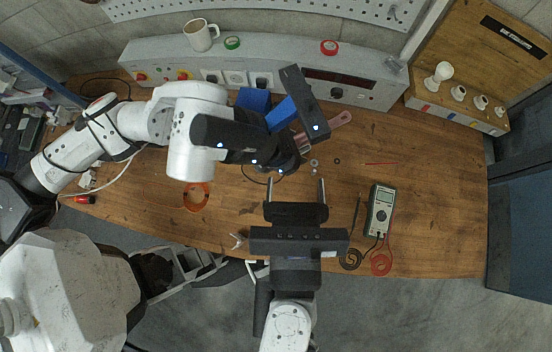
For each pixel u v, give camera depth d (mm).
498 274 1271
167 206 700
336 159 727
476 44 423
